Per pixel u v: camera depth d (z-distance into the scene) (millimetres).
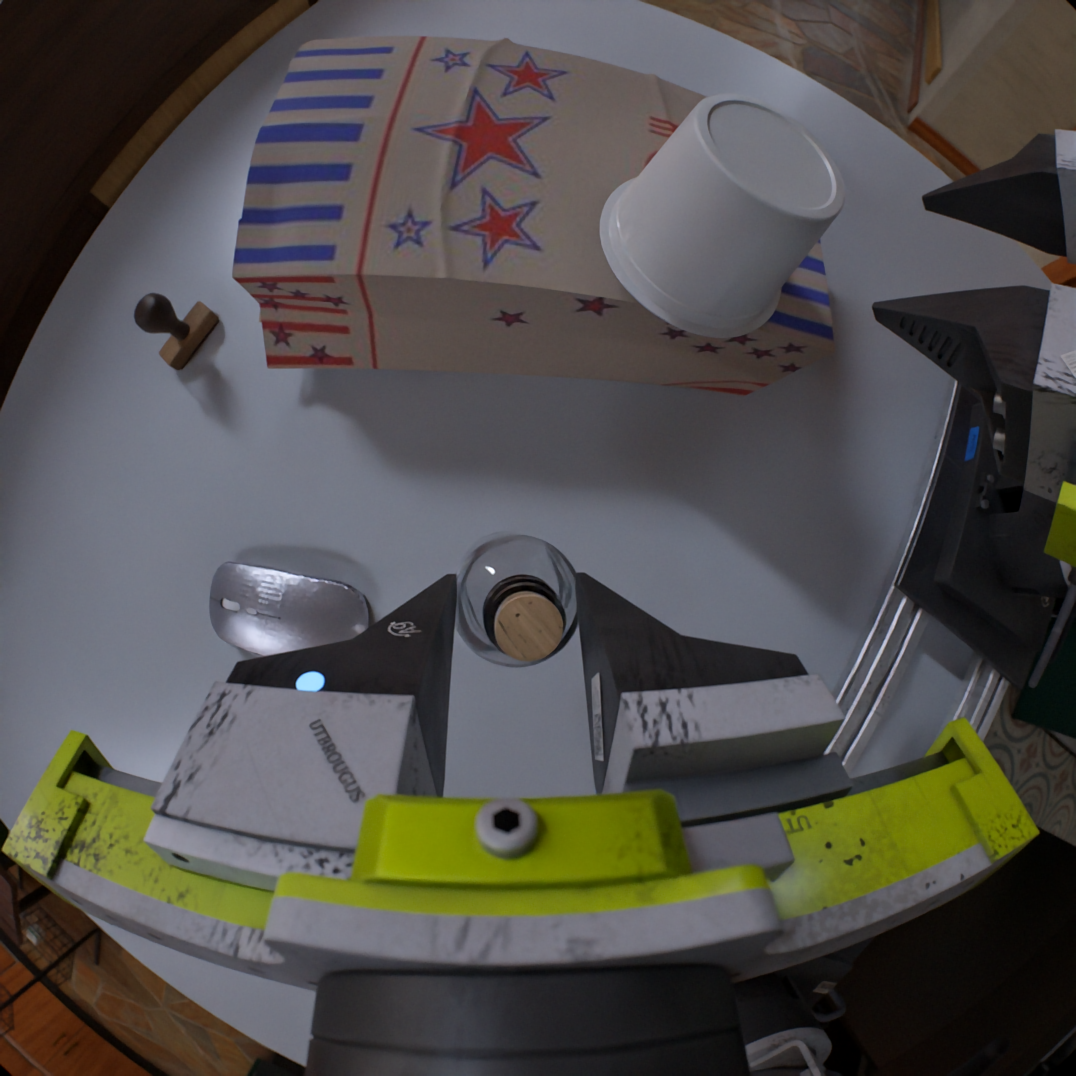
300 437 299
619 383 301
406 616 108
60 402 302
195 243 307
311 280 211
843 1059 540
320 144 181
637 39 317
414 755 74
